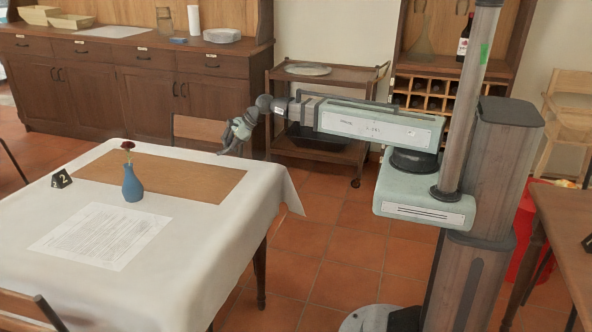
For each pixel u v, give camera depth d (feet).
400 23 8.271
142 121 10.623
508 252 4.023
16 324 3.269
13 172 10.015
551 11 8.402
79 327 3.577
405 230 8.292
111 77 10.274
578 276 3.661
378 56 9.773
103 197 4.601
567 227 4.316
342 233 8.152
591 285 3.566
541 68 8.909
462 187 4.037
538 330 6.175
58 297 3.441
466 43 8.455
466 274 4.227
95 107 10.864
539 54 8.802
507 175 3.725
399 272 7.199
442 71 8.265
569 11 8.318
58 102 11.175
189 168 5.233
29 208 4.380
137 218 4.258
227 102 9.639
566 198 4.831
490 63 8.643
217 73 9.369
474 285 4.257
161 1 10.649
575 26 8.401
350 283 6.930
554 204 4.708
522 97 9.275
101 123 11.054
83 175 5.011
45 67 10.758
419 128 4.011
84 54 10.196
